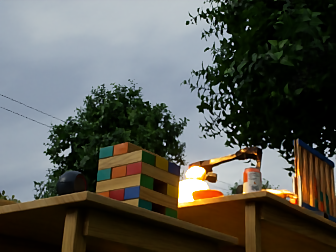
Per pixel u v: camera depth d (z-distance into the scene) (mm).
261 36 9345
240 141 9383
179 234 1424
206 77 11483
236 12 10622
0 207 1318
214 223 2171
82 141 20481
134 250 1763
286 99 7421
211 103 11449
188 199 2130
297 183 2497
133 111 20806
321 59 7604
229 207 1897
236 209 1921
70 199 1160
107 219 1222
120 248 1736
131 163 1539
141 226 1310
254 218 1764
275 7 9724
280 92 7533
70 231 1172
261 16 8989
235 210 1937
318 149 7998
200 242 1493
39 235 1573
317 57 8114
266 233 2320
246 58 7649
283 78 7673
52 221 1363
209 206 1897
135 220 1302
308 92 7930
